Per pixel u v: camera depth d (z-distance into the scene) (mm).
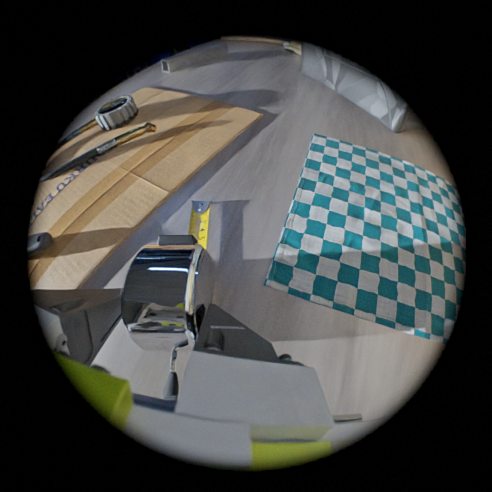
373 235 190
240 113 289
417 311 154
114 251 180
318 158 244
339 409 123
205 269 123
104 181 219
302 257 178
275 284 166
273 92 339
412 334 145
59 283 159
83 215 196
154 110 300
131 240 186
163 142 253
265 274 171
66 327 58
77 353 65
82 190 214
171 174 223
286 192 216
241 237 188
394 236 190
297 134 270
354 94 325
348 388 130
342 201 210
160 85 366
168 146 249
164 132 265
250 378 54
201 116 285
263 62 437
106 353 138
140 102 319
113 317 94
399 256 179
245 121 277
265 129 275
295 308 158
